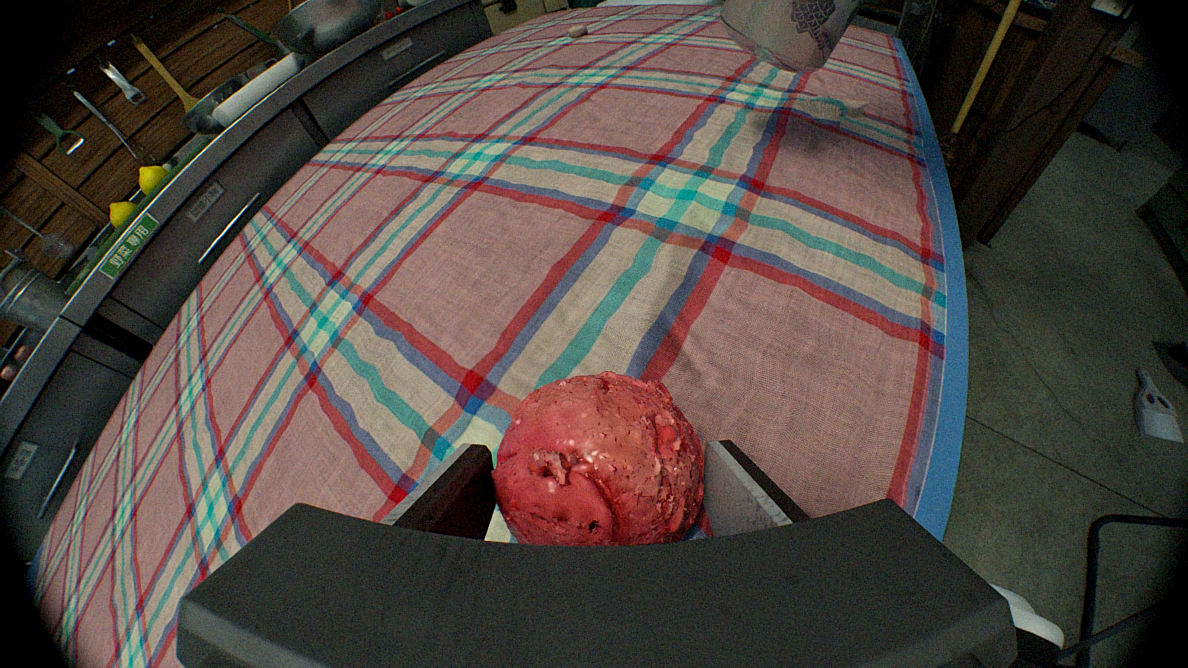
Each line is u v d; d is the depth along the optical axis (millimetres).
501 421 136
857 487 97
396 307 183
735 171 189
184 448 168
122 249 248
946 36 814
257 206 451
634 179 195
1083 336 585
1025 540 422
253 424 163
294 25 369
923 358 113
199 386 203
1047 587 346
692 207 178
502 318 163
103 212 386
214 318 258
